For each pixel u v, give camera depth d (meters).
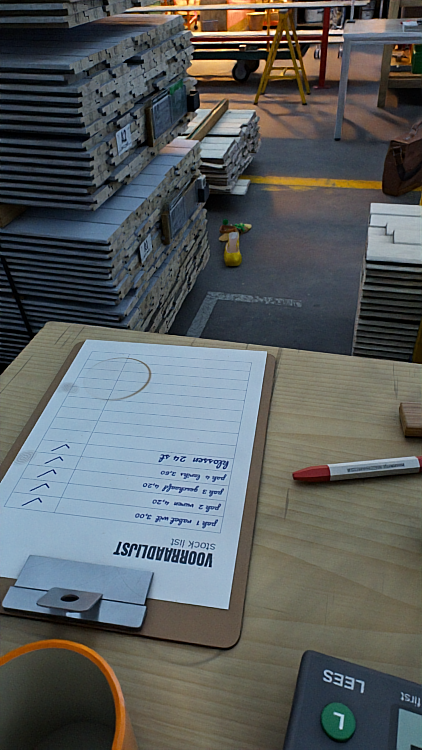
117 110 1.474
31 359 0.613
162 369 0.582
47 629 0.369
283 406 0.533
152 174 1.882
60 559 0.403
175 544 0.413
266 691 0.333
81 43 1.449
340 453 0.481
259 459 0.476
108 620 0.364
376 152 3.928
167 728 0.319
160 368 0.583
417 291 1.627
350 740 0.281
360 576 0.389
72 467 0.478
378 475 0.454
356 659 0.345
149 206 1.764
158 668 0.346
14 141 1.385
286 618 0.368
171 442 0.497
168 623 0.365
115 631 0.364
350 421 0.512
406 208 1.985
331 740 0.281
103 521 0.432
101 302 1.646
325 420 0.515
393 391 0.543
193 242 2.270
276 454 0.484
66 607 0.352
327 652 0.349
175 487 0.456
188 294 2.475
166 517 0.432
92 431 0.513
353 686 0.301
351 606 0.372
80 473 0.472
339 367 0.576
